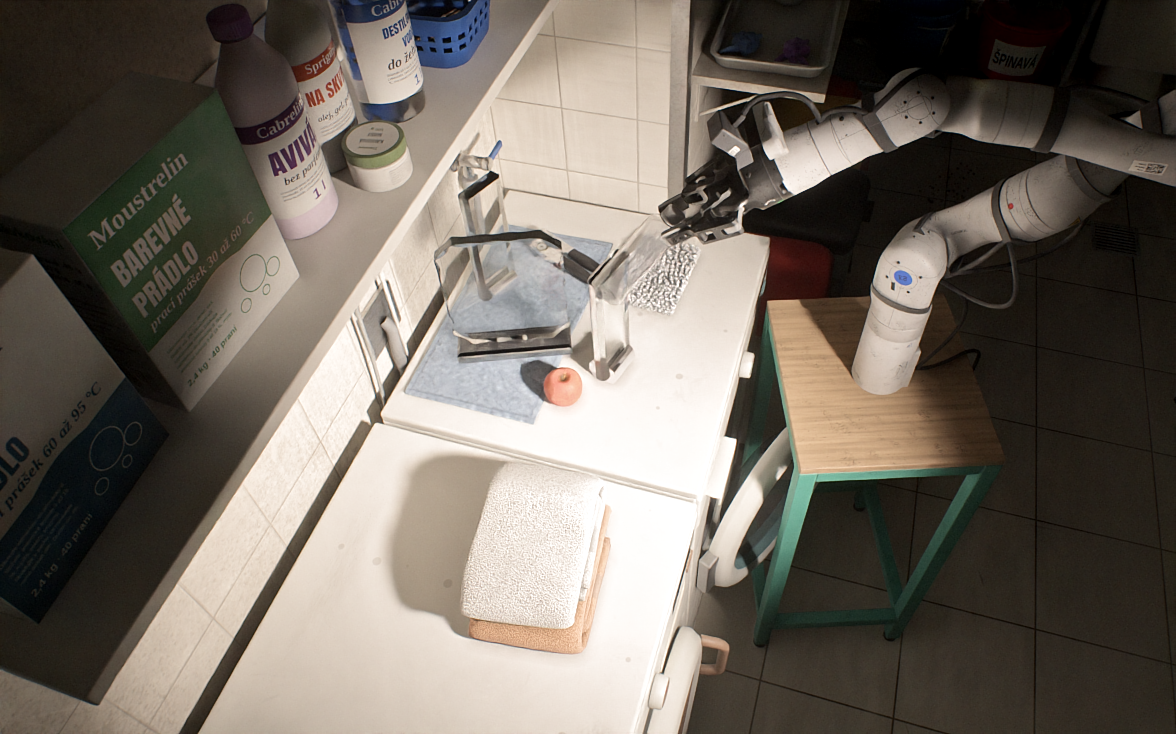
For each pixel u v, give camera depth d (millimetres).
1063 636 2016
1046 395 2453
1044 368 2514
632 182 1727
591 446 1391
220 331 826
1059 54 3530
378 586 1251
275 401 819
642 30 1462
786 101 2454
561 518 1190
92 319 732
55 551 687
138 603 694
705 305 1575
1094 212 2926
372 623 1215
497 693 1148
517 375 1482
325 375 1327
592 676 1158
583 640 1180
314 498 1372
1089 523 2197
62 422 671
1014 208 1113
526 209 1759
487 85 1138
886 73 3272
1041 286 2719
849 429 1452
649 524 1299
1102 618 2039
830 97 2463
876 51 3283
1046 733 1882
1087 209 1073
